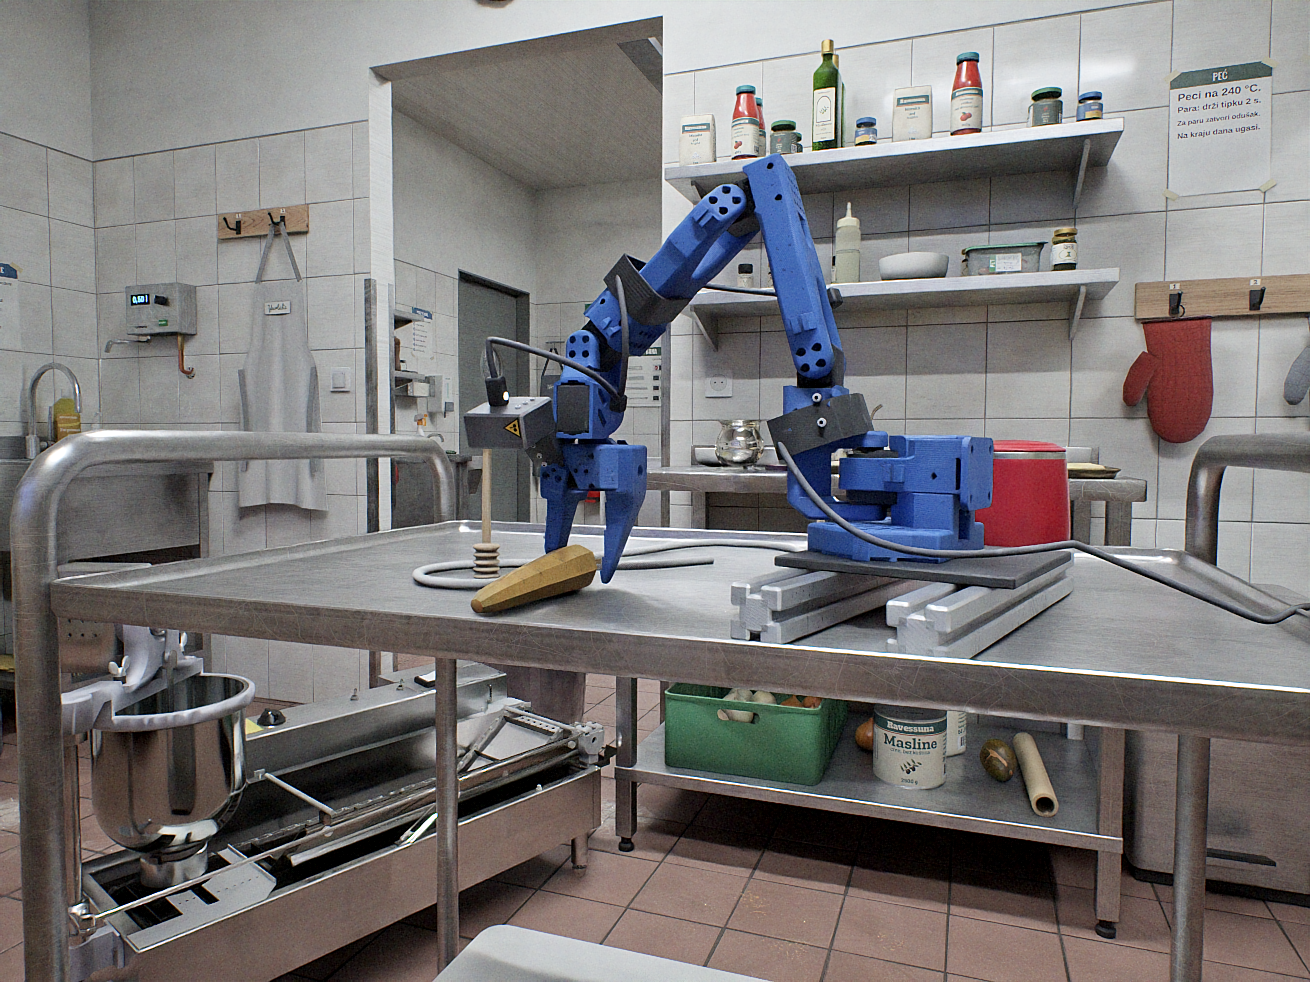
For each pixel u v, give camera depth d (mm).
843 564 484
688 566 717
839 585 489
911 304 2244
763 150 2323
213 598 509
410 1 2819
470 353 6066
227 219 3093
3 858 1947
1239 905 1770
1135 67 2121
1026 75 2205
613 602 561
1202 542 743
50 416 3121
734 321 2496
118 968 1226
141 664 1322
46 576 568
